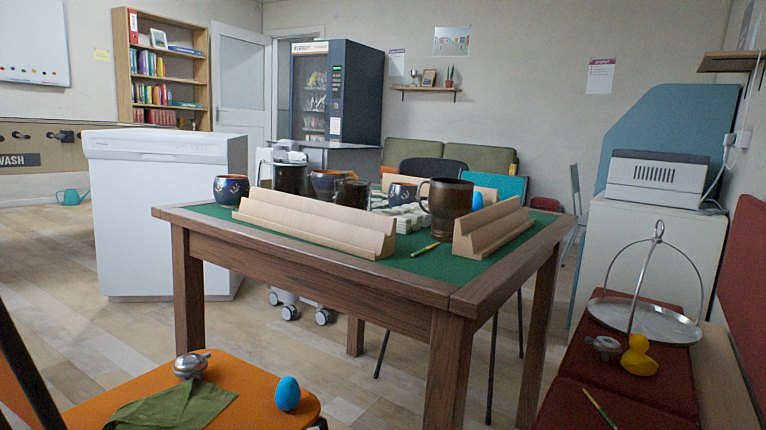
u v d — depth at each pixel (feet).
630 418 2.629
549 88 12.866
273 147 6.094
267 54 18.863
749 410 3.026
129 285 6.726
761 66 5.396
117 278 6.669
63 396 4.647
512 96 13.502
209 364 2.956
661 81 11.313
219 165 6.591
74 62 13.376
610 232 6.076
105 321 6.330
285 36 18.645
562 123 12.801
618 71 11.821
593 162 12.483
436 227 2.944
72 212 12.545
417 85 15.288
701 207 6.230
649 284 5.896
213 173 6.600
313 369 5.482
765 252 2.858
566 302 8.323
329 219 2.698
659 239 3.841
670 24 11.040
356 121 14.909
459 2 14.025
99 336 5.907
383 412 4.754
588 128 12.432
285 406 2.476
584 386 2.959
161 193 6.520
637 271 5.956
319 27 17.317
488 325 7.089
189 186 6.575
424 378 5.457
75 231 10.696
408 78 15.449
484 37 13.732
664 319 4.151
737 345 3.182
